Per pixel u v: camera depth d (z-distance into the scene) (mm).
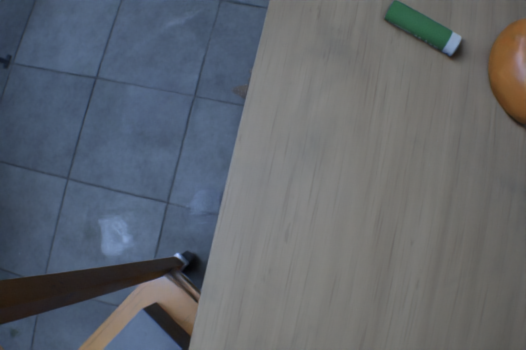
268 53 274
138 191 1160
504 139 259
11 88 1224
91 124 1194
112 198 1160
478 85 265
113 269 618
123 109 1196
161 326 801
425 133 262
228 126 1176
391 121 264
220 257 256
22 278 388
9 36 1252
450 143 260
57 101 1210
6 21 1261
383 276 250
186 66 1207
